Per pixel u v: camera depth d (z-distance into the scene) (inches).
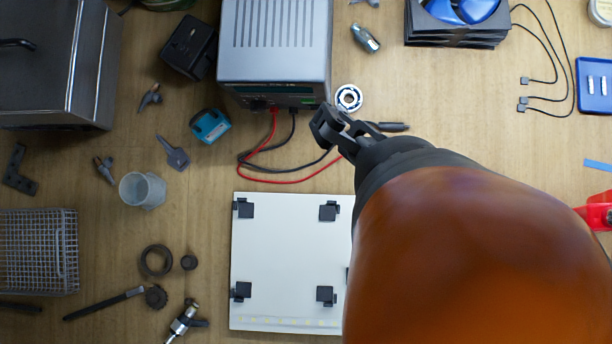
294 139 27.46
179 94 28.07
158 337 27.18
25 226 28.17
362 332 8.69
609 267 8.89
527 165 26.53
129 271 27.55
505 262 7.34
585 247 8.33
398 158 13.21
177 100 28.05
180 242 27.47
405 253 8.61
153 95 27.62
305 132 27.44
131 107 28.21
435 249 8.11
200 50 25.84
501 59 27.03
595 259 8.34
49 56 23.10
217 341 26.95
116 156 28.06
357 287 9.57
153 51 28.37
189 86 28.06
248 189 27.43
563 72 26.74
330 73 26.07
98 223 27.86
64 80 22.94
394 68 27.38
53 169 28.29
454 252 7.82
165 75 28.21
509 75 26.94
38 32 23.25
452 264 7.71
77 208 28.01
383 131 27.17
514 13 27.16
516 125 26.72
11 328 27.81
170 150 27.81
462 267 7.58
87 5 23.90
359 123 18.12
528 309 7.06
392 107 27.23
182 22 26.03
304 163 27.33
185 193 27.64
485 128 26.82
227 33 22.25
